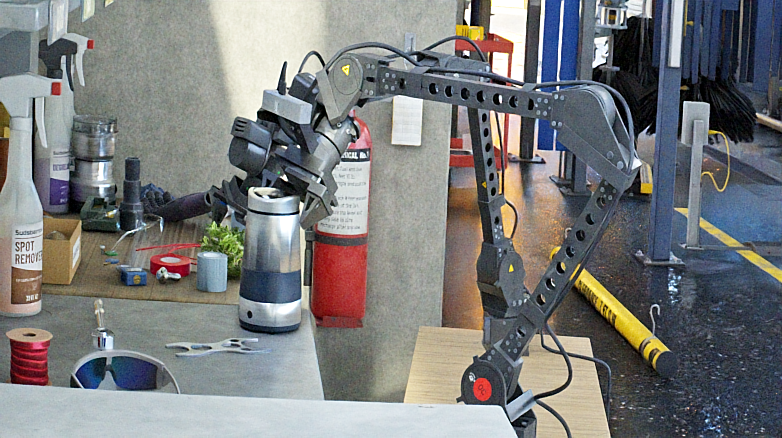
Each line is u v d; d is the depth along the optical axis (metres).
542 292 2.371
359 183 3.464
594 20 10.455
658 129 8.449
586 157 2.317
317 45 3.563
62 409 1.252
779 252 8.942
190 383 2.056
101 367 1.976
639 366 6.319
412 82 2.419
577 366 3.201
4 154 2.751
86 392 1.305
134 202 3.083
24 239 2.265
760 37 10.614
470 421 1.349
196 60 3.499
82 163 3.208
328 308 3.459
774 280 8.221
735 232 9.559
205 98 3.508
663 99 8.401
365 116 3.597
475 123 3.170
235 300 2.628
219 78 3.513
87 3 1.714
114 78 3.456
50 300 2.392
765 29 10.619
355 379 3.621
